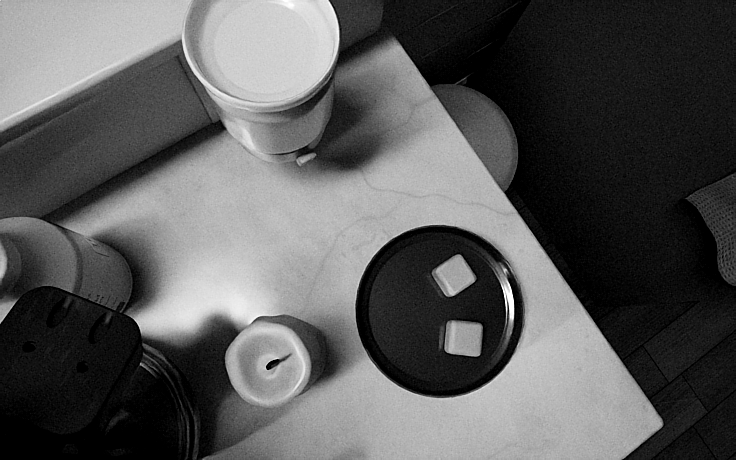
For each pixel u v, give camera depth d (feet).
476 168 1.493
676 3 2.328
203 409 1.305
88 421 0.664
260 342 1.003
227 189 1.408
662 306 4.587
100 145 1.203
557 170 3.882
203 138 1.425
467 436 1.361
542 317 1.437
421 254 1.405
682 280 3.346
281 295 1.374
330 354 1.361
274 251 1.392
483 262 1.420
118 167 1.343
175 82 1.155
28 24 0.929
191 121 1.353
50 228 1.024
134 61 0.944
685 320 4.586
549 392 1.403
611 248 3.838
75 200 1.361
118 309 1.278
